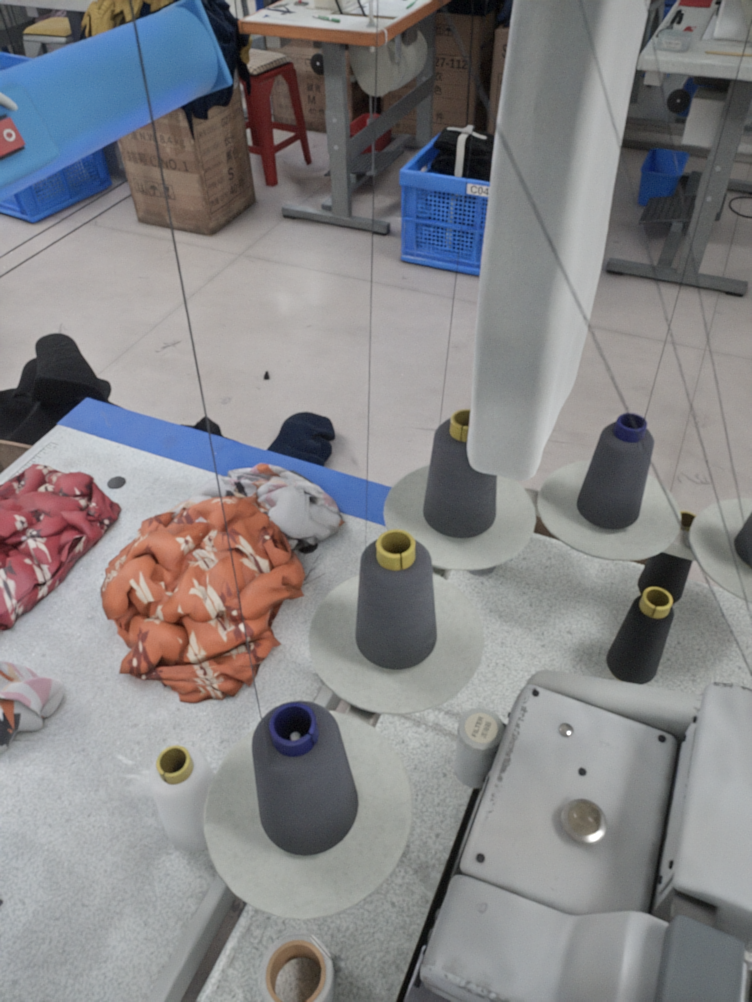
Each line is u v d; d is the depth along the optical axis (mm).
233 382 2412
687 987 341
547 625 799
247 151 3217
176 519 832
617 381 2374
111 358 2523
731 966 347
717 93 2444
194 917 605
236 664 755
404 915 603
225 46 2774
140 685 758
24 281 2911
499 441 565
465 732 542
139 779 688
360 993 566
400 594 504
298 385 2394
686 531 741
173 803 579
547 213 441
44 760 703
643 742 509
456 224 2758
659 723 516
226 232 3176
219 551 789
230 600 767
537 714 525
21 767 698
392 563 501
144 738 717
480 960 418
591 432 2200
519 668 763
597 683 541
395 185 3485
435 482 626
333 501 928
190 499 865
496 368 522
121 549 869
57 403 1573
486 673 759
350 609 608
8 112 398
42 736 720
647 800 481
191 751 598
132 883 624
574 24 380
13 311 2753
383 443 2184
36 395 1557
